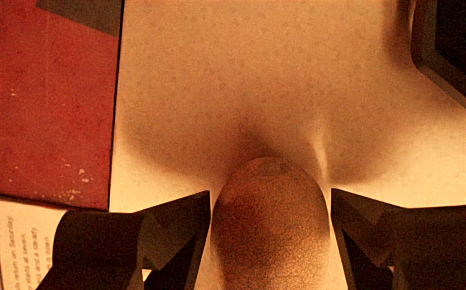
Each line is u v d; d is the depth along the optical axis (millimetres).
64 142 576
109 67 541
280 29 201
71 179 589
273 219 178
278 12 199
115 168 231
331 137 211
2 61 558
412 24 173
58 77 553
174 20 207
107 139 567
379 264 145
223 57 208
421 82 199
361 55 200
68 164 584
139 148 226
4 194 611
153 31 209
